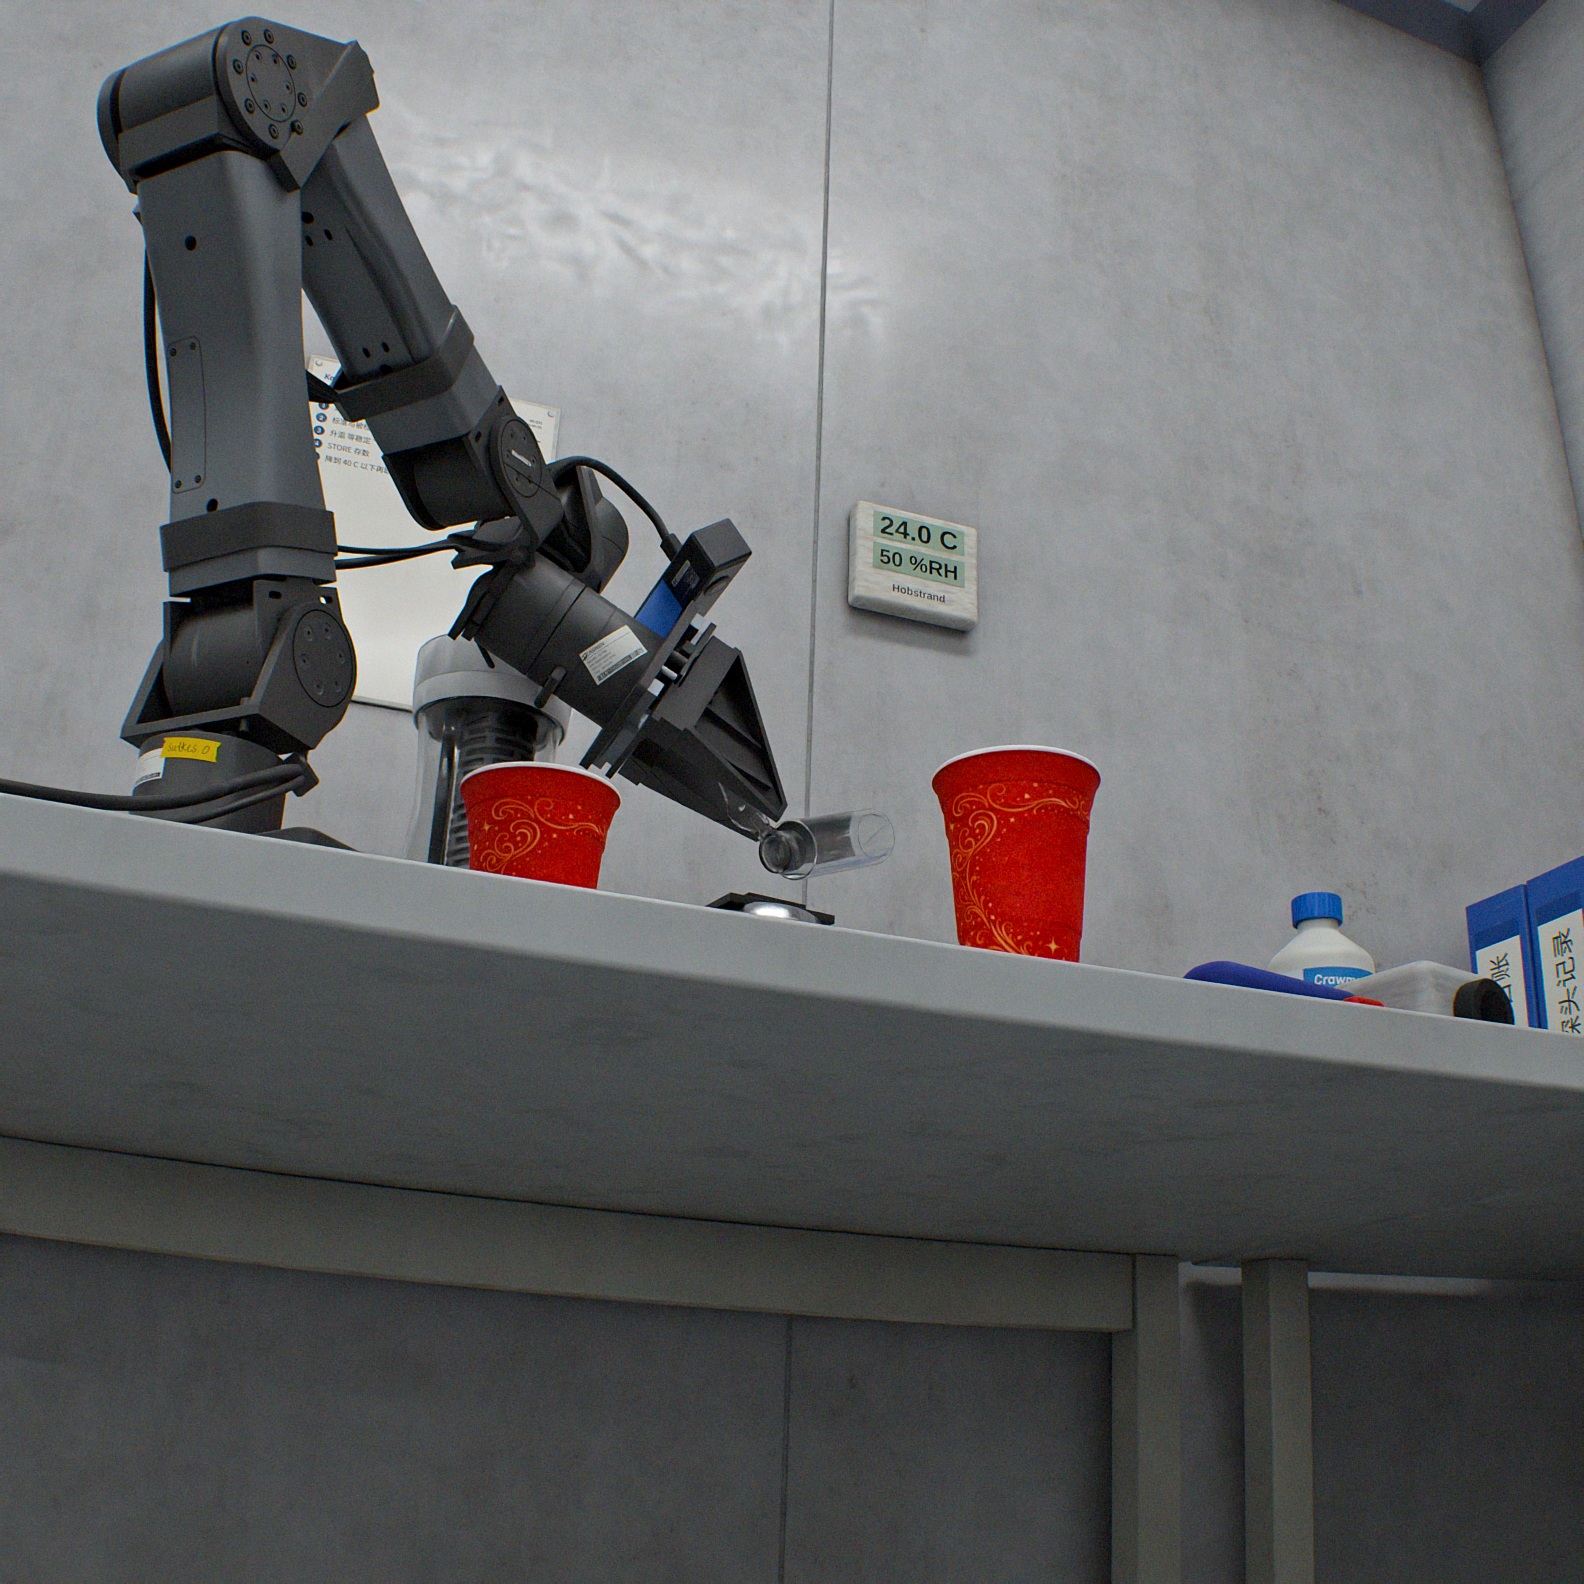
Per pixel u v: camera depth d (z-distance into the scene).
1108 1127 0.885
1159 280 1.823
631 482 1.494
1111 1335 1.387
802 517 1.547
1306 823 1.641
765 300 1.616
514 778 0.825
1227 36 2.030
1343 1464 1.423
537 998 0.687
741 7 1.743
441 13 1.599
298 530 0.741
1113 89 1.910
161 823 0.599
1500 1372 1.515
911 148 1.757
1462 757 1.750
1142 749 1.597
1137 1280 1.330
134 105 0.732
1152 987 0.726
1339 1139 0.906
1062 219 1.801
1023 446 1.670
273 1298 1.166
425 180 1.525
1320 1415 1.432
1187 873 1.569
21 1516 1.055
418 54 1.572
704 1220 1.228
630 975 0.651
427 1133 0.968
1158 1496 1.273
